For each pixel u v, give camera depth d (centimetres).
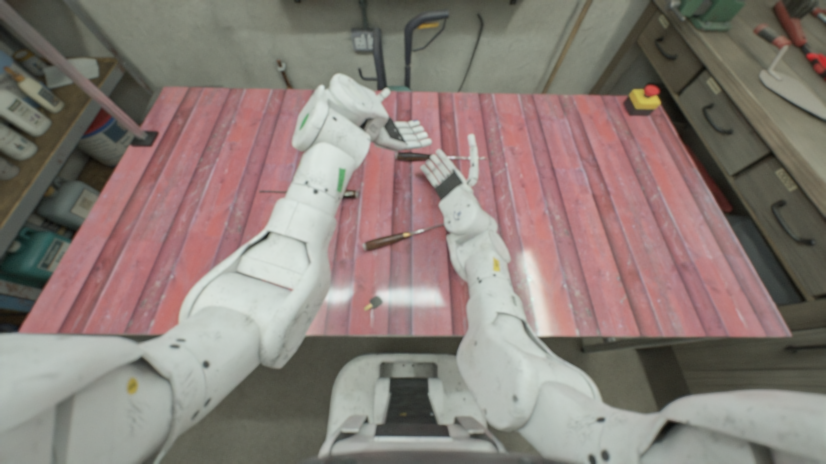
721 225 78.8
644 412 126.4
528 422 29.8
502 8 135.7
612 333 65.1
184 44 145.9
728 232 77.8
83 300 66.0
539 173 85.7
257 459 116.1
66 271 69.0
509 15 138.4
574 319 66.4
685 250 75.1
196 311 32.2
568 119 96.4
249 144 88.4
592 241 75.7
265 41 145.8
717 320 67.0
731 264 73.5
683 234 77.2
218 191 80.3
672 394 129.9
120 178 81.6
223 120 92.8
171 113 93.7
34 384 12.2
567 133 93.5
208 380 25.1
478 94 101.2
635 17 140.9
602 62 161.2
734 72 93.2
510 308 44.1
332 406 93.2
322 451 32.1
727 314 67.7
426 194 81.4
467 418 45.6
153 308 65.5
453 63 159.1
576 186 83.8
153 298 66.5
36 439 12.4
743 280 71.6
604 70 157.0
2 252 100.5
